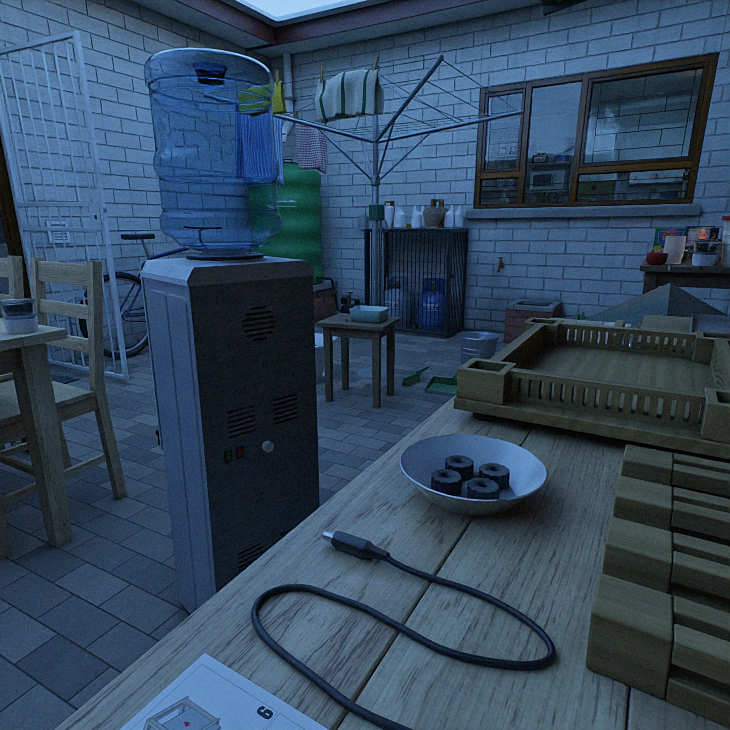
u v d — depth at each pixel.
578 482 0.397
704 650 0.209
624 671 0.227
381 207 3.341
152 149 4.364
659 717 0.215
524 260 4.620
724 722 0.211
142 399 3.130
